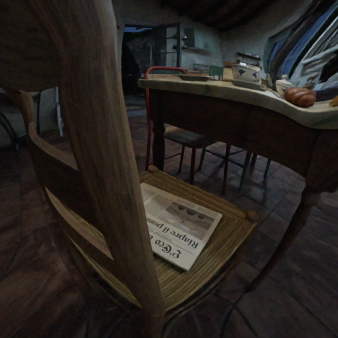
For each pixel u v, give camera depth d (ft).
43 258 2.494
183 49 12.201
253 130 1.685
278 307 2.028
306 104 1.284
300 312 2.064
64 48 0.194
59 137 8.097
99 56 0.220
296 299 2.147
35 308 2.005
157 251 1.288
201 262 1.250
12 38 0.309
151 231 1.452
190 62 13.024
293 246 2.790
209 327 1.793
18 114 7.345
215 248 1.357
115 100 0.269
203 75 2.356
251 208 4.008
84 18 0.183
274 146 1.558
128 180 0.338
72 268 2.528
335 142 1.064
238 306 1.966
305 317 2.051
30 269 2.339
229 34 12.682
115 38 0.232
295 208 3.877
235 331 1.807
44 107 8.384
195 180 5.021
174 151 6.840
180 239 1.388
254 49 11.586
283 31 10.652
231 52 13.756
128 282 0.532
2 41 0.334
